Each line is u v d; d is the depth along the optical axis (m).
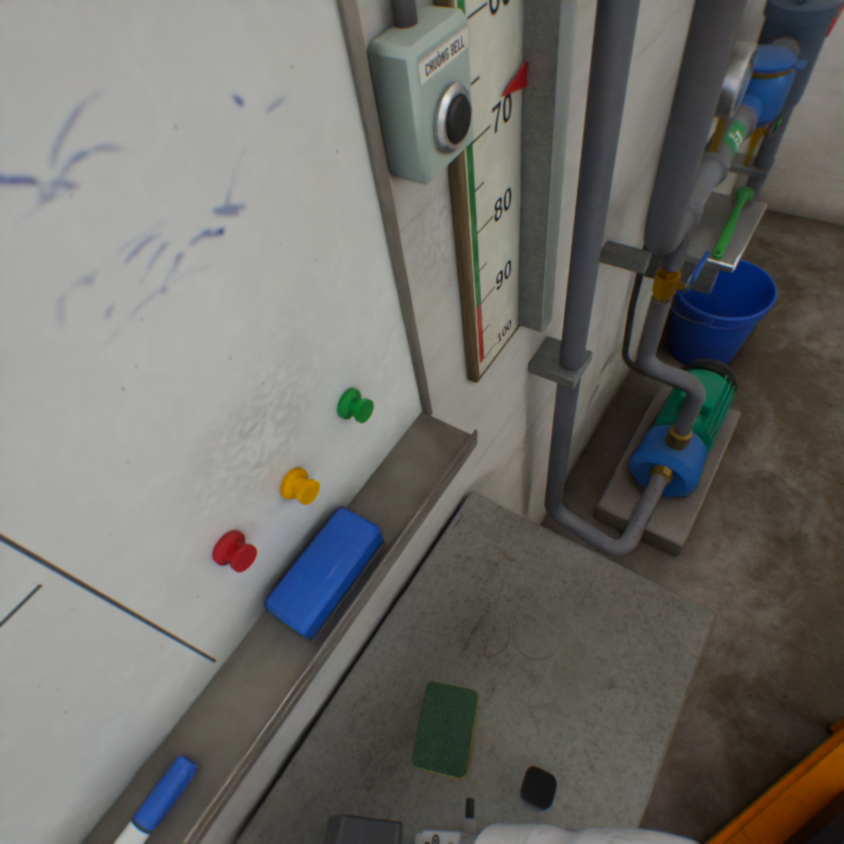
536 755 0.669
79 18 0.214
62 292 0.248
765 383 1.810
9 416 0.250
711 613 0.739
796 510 1.552
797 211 2.252
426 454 0.577
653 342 1.185
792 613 1.399
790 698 1.294
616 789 0.640
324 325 0.411
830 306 1.966
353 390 0.470
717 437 1.624
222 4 0.257
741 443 1.693
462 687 0.693
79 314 0.258
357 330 0.449
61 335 0.255
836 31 1.802
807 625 1.379
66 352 0.260
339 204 0.374
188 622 0.415
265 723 0.446
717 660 1.358
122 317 0.277
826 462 1.625
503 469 1.042
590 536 1.281
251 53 0.279
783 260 2.126
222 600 0.439
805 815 1.052
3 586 0.280
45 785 0.358
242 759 0.422
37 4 0.202
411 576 0.842
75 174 0.234
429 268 0.533
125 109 0.240
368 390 0.499
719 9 0.596
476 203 0.526
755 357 1.875
